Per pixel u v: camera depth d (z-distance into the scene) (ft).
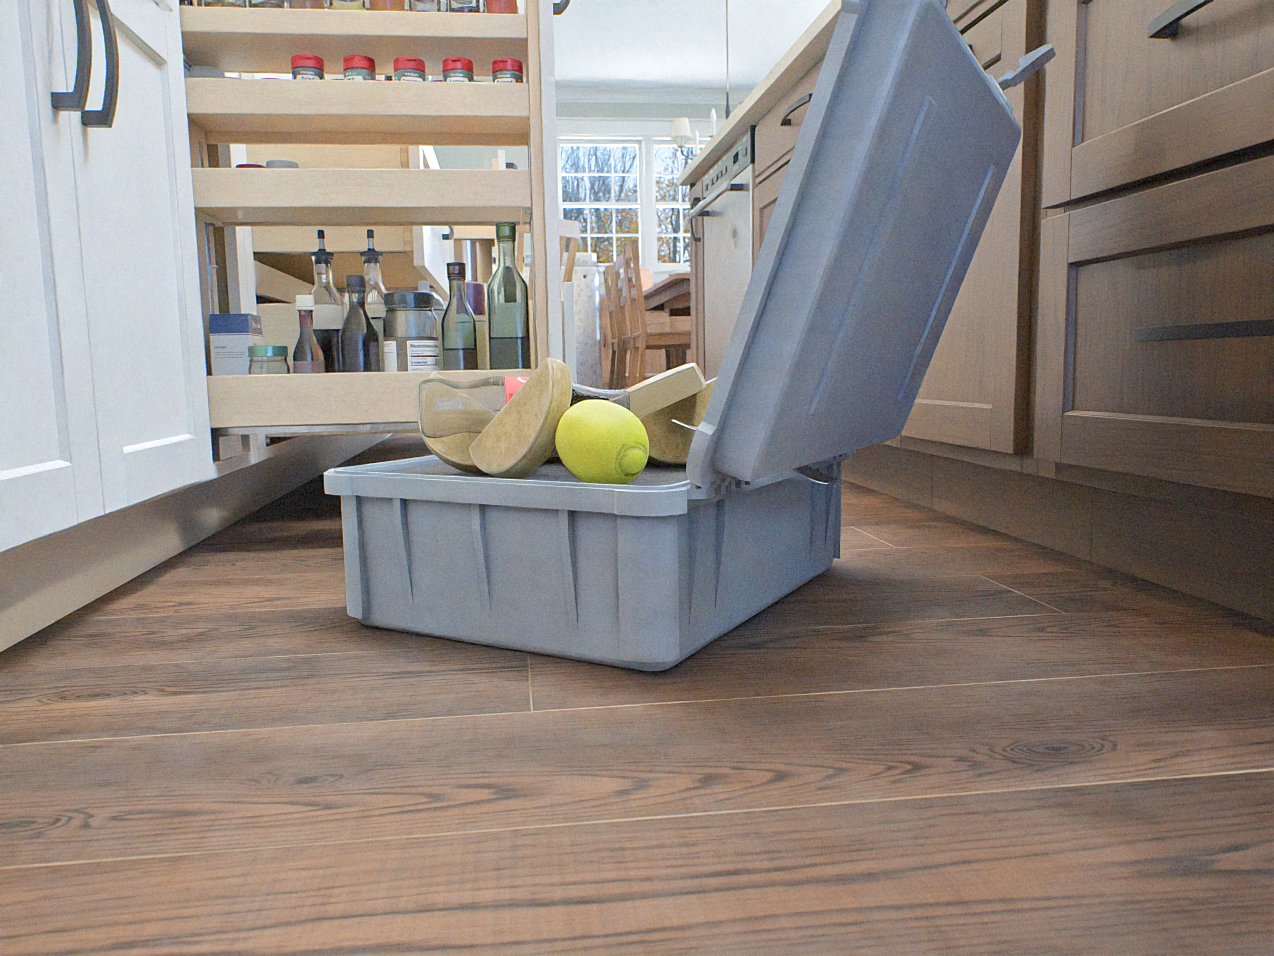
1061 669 2.593
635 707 2.371
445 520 2.901
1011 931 1.411
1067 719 2.234
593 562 2.650
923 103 2.327
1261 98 2.582
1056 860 1.608
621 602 2.590
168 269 3.789
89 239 3.013
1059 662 2.653
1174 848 1.639
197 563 4.303
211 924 1.471
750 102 7.487
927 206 2.734
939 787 1.891
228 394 4.385
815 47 6.122
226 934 1.444
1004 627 3.011
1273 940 1.377
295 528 5.220
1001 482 4.647
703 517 2.744
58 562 3.357
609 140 28.232
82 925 1.476
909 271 2.856
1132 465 3.173
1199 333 2.727
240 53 4.496
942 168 2.706
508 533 2.786
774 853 1.650
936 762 2.010
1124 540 3.723
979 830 1.716
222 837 1.747
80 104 2.805
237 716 2.365
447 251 7.816
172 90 3.822
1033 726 2.196
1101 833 1.696
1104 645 2.801
